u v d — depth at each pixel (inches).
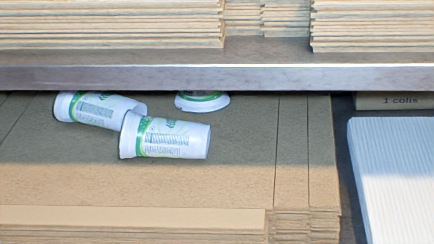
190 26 24.53
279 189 32.69
